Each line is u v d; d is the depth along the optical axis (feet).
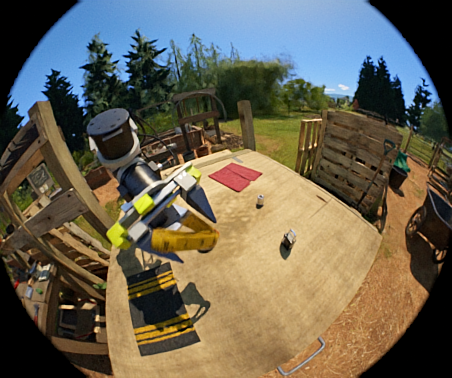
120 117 0.352
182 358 0.383
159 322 0.622
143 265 1.101
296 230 1.240
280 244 1.153
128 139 0.421
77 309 1.252
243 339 0.517
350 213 1.189
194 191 0.600
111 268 1.024
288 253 1.054
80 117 20.966
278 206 1.578
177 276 1.011
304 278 0.815
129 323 0.559
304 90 38.843
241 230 1.383
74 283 1.222
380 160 2.415
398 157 5.682
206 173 2.553
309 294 0.688
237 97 34.183
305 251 1.020
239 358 0.387
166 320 0.646
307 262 0.925
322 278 0.755
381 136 2.119
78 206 1.186
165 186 0.572
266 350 0.410
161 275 1.005
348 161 3.798
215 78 31.418
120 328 0.488
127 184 0.474
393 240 2.092
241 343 0.491
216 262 1.111
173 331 0.571
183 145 13.450
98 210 1.565
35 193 3.849
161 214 1.450
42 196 1.194
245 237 1.301
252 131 3.674
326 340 1.076
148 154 8.290
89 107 20.990
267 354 0.381
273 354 0.370
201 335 0.563
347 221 1.119
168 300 0.801
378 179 2.649
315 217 1.310
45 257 1.456
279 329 0.529
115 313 0.601
